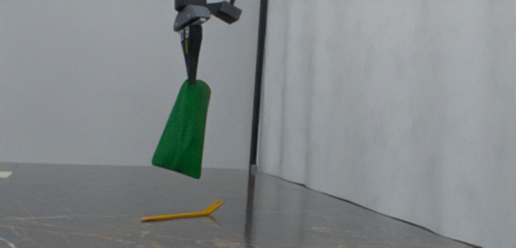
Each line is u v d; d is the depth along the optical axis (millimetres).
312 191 1392
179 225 875
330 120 1379
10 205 943
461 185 912
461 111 921
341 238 860
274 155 1723
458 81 931
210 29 1988
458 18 941
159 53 1924
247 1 2036
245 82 2049
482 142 881
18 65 1757
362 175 1213
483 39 894
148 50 1909
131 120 1900
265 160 1772
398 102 1104
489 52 878
